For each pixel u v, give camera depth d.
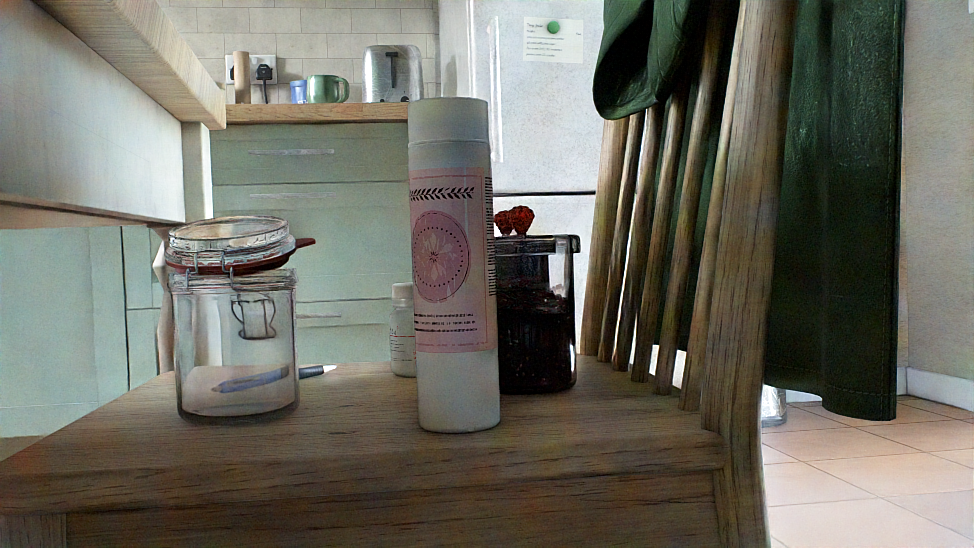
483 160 0.558
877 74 0.494
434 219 0.551
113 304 2.200
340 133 2.273
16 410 2.173
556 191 2.294
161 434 0.586
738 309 0.532
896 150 0.491
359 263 2.298
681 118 0.722
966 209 2.859
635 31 0.822
